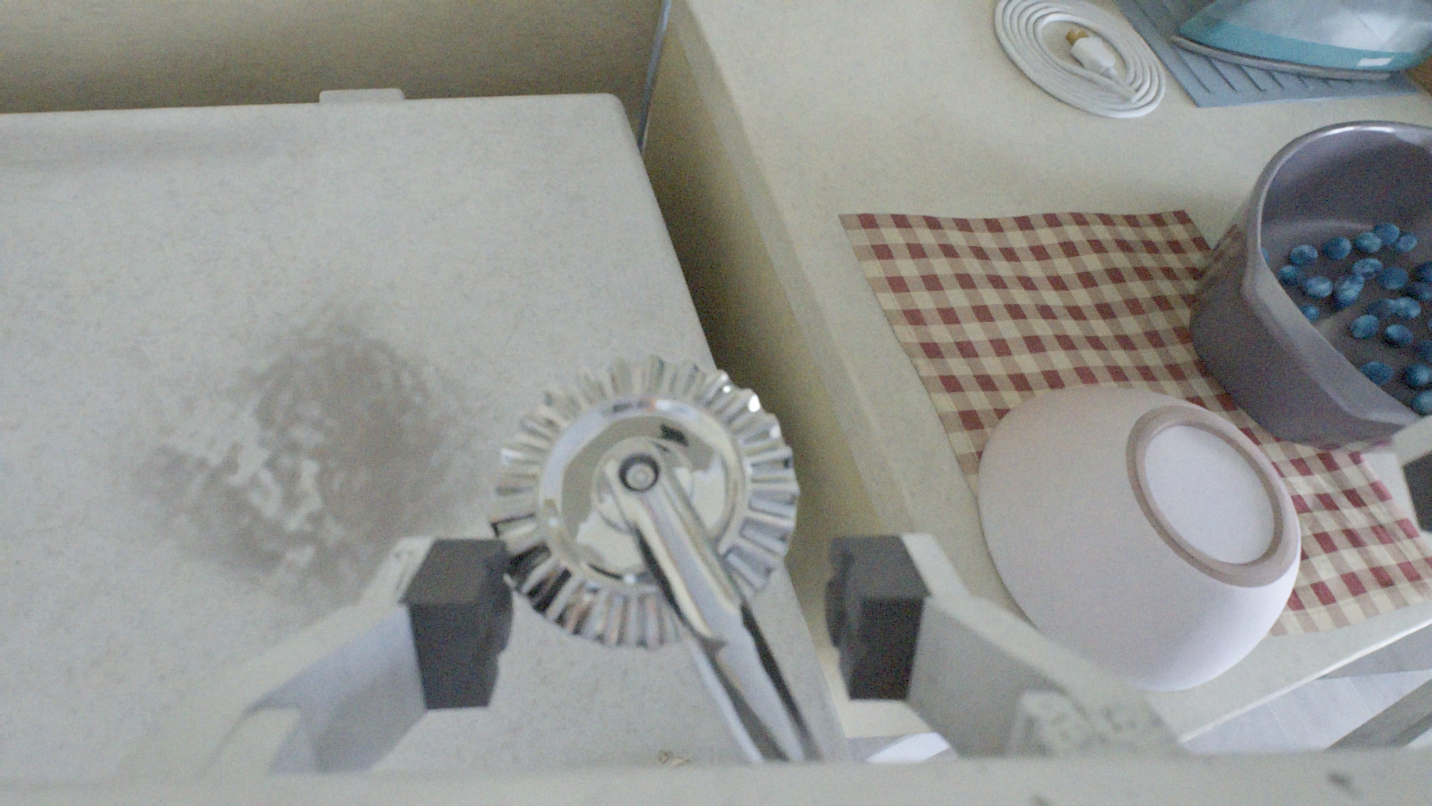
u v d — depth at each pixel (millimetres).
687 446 116
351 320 380
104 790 52
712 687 95
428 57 550
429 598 86
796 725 92
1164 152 537
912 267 420
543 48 573
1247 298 360
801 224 418
